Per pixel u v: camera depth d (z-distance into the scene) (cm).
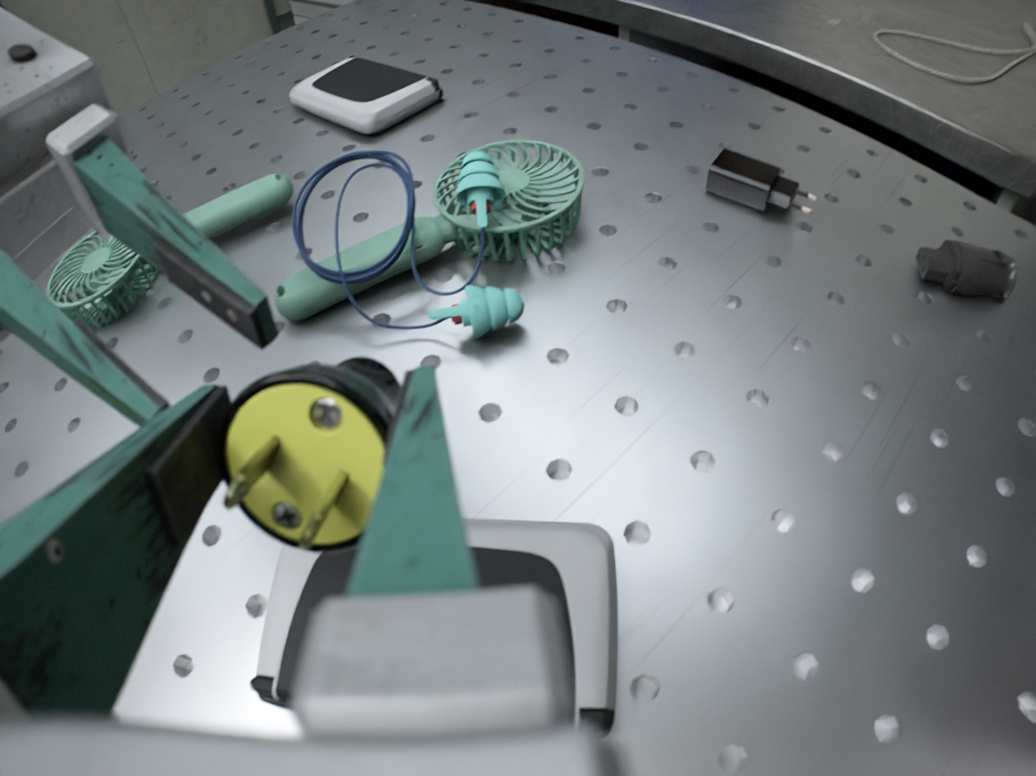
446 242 39.1
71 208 13.0
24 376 37.1
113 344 39.0
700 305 35.6
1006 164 44.2
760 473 28.5
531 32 64.5
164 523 7.8
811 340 33.3
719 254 38.3
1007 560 23.5
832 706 21.0
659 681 22.9
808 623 23.6
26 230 12.0
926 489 26.7
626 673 23.3
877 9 66.7
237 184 49.1
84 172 11.2
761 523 26.9
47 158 11.7
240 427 9.5
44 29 159.1
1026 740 18.9
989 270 32.8
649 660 23.5
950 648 21.5
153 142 58.3
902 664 21.5
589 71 56.5
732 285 36.5
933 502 26.1
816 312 34.6
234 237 44.1
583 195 43.1
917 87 50.8
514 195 37.8
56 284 38.3
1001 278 32.8
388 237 37.8
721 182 41.0
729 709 21.7
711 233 39.6
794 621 23.7
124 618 6.3
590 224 41.0
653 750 21.1
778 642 23.3
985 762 18.6
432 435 7.5
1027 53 55.6
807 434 29.5
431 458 6.9
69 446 32.7
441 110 53.2
